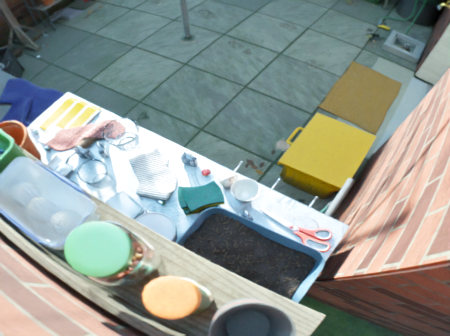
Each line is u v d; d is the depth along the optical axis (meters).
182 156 0.914
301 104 2.097
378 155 1.629
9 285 0.302
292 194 1.811
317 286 1.043
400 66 2.297
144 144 0.986
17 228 0.508
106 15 2.596
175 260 0.524
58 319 0.298
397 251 0.547
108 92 2.151
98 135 0.973
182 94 2.133
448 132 0.691
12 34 2.223
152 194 0.887
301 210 0.890
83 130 0.999
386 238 0.661
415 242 0.498
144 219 0.778
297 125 2.020
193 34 2.425
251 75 2.213
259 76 2.208
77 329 0.302
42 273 0.442
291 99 2.115
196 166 0.952
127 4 2.672
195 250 0.743
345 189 1.176
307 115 2.056
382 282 0.572
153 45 2.368
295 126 2.016
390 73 2.254
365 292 0.748
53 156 0.967
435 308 0.567
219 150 1.938
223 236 0.765
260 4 2.639
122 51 2.346
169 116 2.049
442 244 0.398
